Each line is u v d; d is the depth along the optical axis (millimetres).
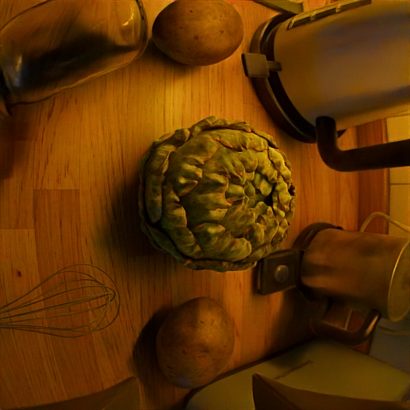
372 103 255
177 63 287
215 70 308
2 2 191
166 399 282
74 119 242
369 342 395
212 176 202
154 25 230
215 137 214
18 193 219
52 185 234
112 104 258
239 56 323
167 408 282
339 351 326
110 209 259
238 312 326
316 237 344
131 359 265
